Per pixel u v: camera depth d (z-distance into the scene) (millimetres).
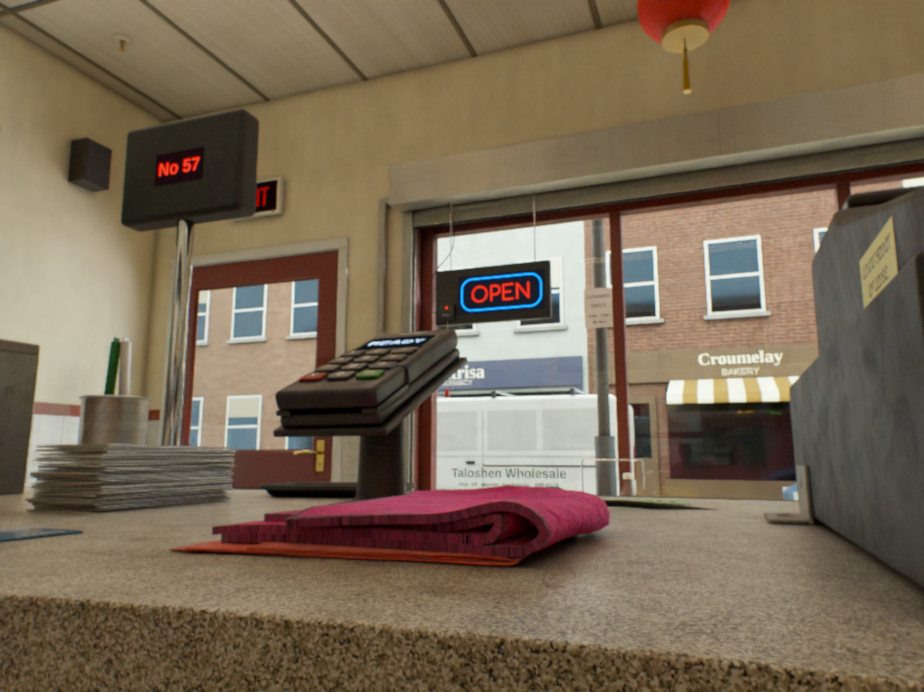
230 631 200
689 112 2961
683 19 2130
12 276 3138
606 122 3087
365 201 3479
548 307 2925
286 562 295
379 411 468
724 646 165
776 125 2657
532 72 3257
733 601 217
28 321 3195
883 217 318
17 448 906
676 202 2980
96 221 3574
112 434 925
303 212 3605
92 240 3544
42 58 3354
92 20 3136
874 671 148
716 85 2938
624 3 2999
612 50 3130
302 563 292
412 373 523
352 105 3599
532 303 2952
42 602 227
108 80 3622
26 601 229
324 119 3650
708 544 359
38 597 229
